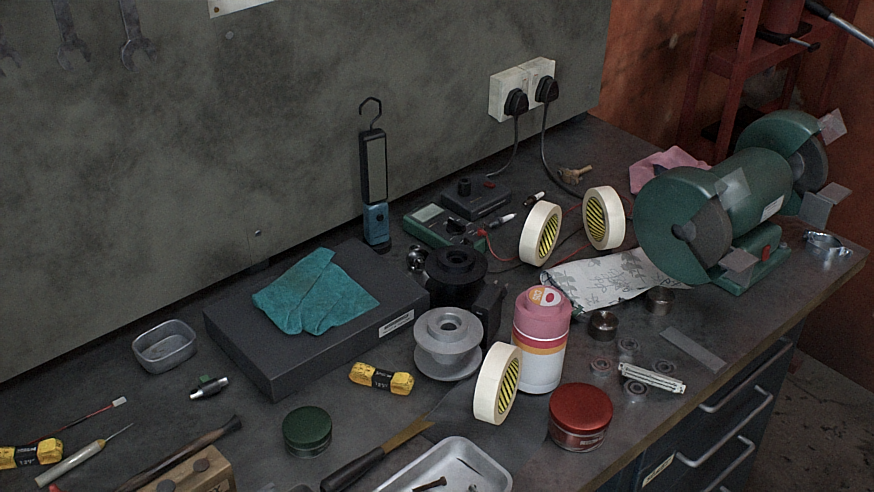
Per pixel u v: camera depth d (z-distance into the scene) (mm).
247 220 1402
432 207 1590
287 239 1482
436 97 1563
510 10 1585
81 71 1096
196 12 1166
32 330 1228
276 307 1303
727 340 1361
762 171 1408
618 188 1711
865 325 2425
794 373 2548
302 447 1149
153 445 1184
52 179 1140
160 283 1343
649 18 1976
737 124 2120
